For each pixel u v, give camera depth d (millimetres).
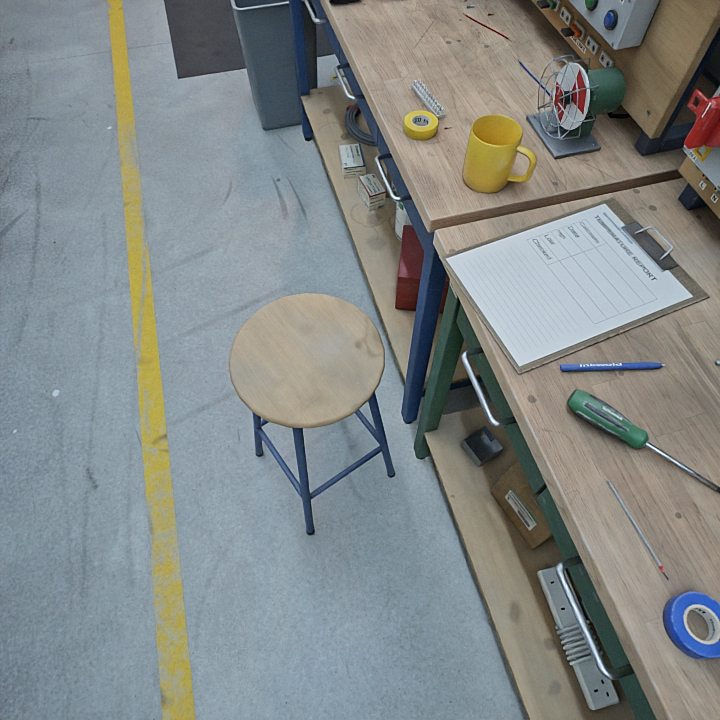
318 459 1620
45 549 1488
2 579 1449
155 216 2143
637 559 613
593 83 901
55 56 2718
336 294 1941
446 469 1380
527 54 1133
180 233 2096
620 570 607
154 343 1834
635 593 594
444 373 1168
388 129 1008
